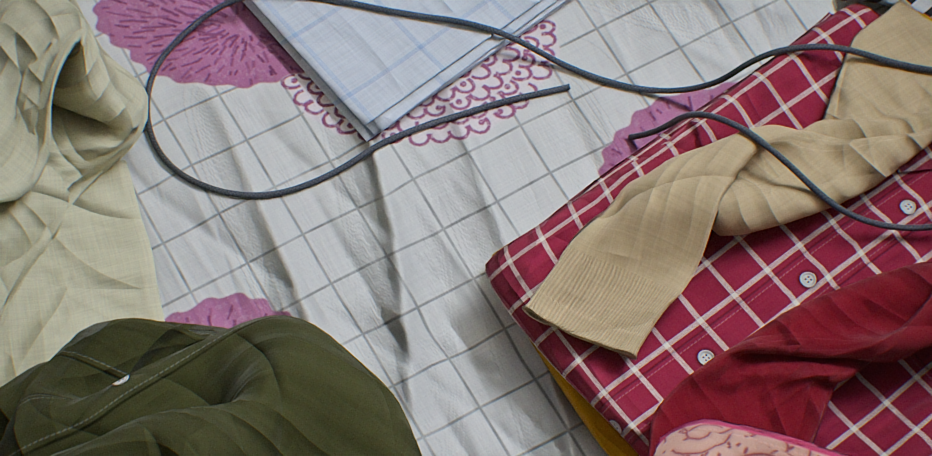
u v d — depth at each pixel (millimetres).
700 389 1354
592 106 1490
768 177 1398
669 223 1379
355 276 1447
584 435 1400
